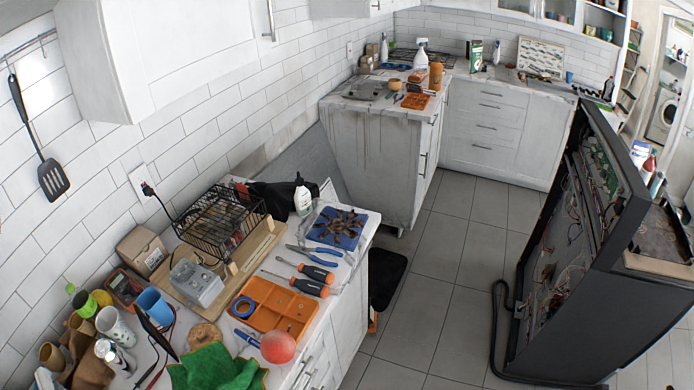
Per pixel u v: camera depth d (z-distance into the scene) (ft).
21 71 1.232
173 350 1.993
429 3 6.830
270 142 4.660
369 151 5.878
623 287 2.256
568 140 3.921
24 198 1.509
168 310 2.147
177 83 1.763
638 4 7.223
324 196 5.963
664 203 2.719
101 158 2.214
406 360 4.687
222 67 2.089
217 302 2.306
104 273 2.402
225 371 1.862
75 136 1.905
